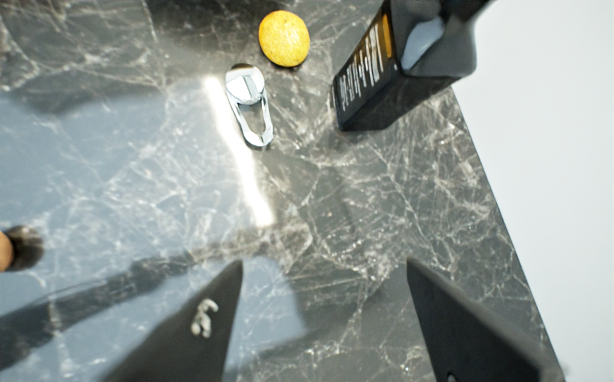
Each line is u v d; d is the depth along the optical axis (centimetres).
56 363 28.4
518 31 31.7
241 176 34.2
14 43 29.9
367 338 36.2
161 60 33.2
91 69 31.4
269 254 34.2
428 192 40.2
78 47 31.3
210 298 8.7
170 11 33.9
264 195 34.7
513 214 40.9
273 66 36.4
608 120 27.4
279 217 34.9
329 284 35.7
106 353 29.4
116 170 31.1
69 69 30.9
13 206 28.6
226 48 35.1
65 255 29.3
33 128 29.6
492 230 42.2
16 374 27.5
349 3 39.8
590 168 30.2
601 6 25.0
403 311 37.7
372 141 38.8
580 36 27.0
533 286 42.3
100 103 31.3
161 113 32.7
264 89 34.4
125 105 31.9
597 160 29.4
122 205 30.9
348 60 31.9
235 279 11.3
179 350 6.7
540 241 38.6
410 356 37.4
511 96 35.1
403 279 38.1
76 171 30.2
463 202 41.4
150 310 30.7
